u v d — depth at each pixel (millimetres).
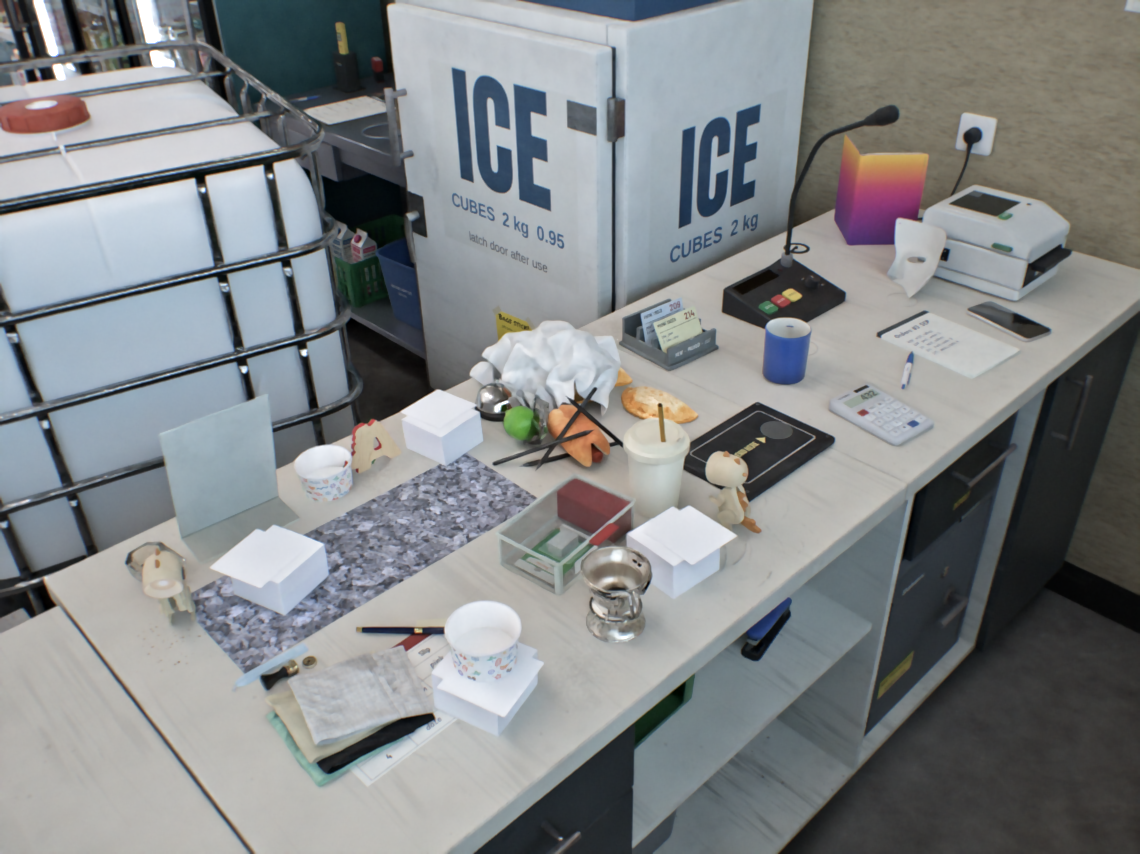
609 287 2354
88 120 2439
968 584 2211
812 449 1587
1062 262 2186
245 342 2309
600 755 1219
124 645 1280
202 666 1247
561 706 1180
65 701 1204
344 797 1082
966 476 1796
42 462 2192
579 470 1577
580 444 1549
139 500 2354
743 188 2527
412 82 2539
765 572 1368
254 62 3454
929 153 2416
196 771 1115
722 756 1602
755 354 1875
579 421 1591
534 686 1202
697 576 1345
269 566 1312
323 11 3557
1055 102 2160
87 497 2283
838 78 2514
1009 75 2208
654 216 2326
